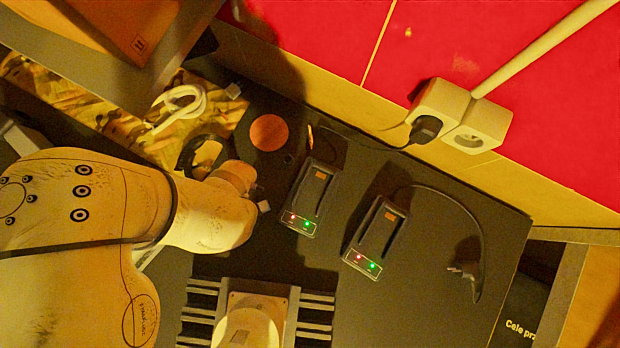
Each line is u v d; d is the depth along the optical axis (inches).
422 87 14.29
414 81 14.17
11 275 4.44
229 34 19.56
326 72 17.75
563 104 10.79
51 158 5.39
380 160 22.78
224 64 25.55
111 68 13.66
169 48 13.87
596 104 10.03
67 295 4.67
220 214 10.00
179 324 20.32
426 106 12.72
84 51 13.86
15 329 4.29
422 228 21.67
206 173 22.57
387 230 20.11
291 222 20.23
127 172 6.64
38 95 24.04
